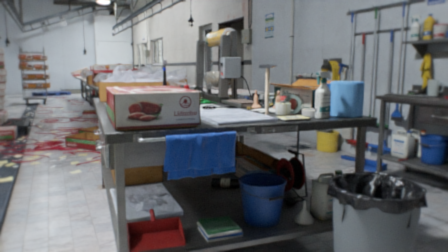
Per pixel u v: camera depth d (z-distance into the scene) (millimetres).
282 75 6362
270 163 2847
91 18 16930
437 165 3536
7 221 2804
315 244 2432
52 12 16245
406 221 1670
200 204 2534
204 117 2026
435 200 3235
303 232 2115
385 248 1687
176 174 1710
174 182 3022
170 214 2321
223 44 2913
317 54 5502
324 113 2060
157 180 3019
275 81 6570
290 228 2154
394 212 1626
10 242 2466
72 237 2537
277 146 5464
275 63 6535
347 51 4948
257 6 6968
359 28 4734
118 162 1704
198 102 1780
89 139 5191
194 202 2572
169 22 12309
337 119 2057
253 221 2169
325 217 2260
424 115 3409
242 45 9359
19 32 15829
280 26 6325
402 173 4061
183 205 2516
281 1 6253
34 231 2631
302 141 5832
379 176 2022
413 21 4033
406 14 4106
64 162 4554
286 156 4847
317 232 2149
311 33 5597
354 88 2089
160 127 1742
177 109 1750
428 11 3868
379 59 4478
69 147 5399
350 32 4878
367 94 4681
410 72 4105
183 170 1732
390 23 4304
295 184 2661
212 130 1798
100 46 17104
